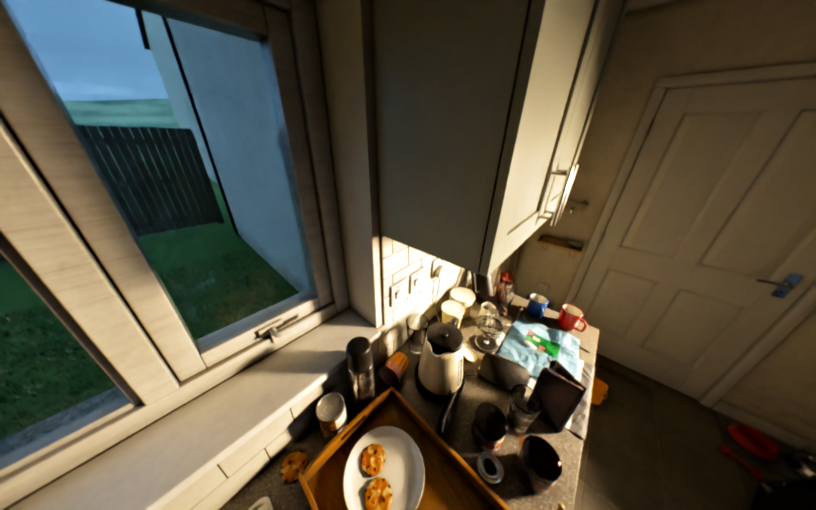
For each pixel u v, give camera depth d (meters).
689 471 1.257
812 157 1.060
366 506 0.506
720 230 1.310
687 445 1.367
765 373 1.354
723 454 1.328
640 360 1.761
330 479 0.555
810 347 1.219
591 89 0.709
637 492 1.178
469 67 0.348
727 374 1.458
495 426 0.599
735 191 1.231
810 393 1.265
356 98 0.497
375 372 0.823
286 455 0.602
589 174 1.623
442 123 0.407
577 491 1.179
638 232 1.547
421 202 0.497
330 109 0.570
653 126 1.356
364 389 0.651
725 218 1.281
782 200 1.146
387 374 0.802
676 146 1.324
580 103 0.608
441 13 0.351
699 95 1.215
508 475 0.573
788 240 1.169
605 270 1.735
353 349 0.606
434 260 0.905
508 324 1.049
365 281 0.723
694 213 1.358
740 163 1.194
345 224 0.696
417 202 0.505
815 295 1.154
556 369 0.649
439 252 0.507
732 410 1.488
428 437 0.637
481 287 1.147
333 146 0.611
